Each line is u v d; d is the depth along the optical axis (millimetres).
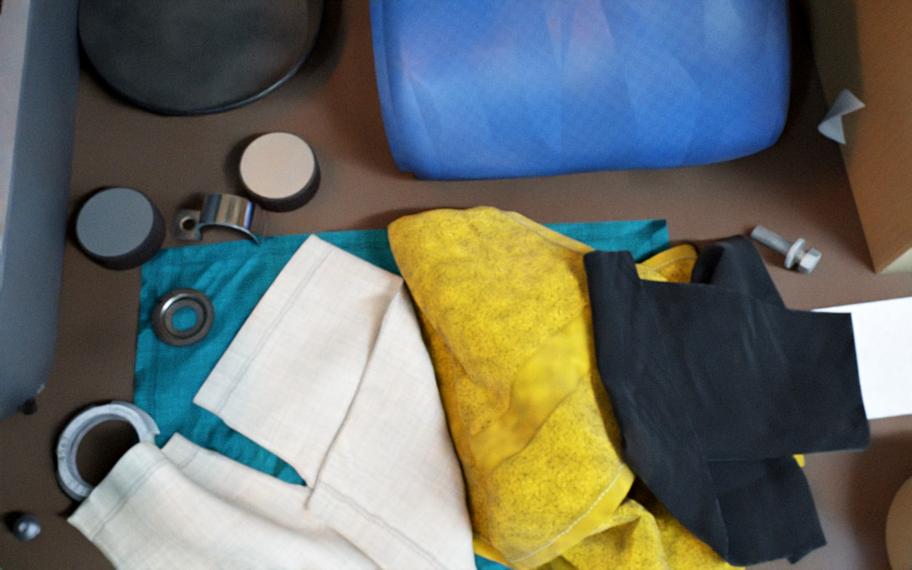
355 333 561
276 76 630
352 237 591
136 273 583
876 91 561
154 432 540
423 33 539
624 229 594
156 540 515
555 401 480
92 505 519
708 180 608
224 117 622
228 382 555
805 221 598
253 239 590
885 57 547
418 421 531
